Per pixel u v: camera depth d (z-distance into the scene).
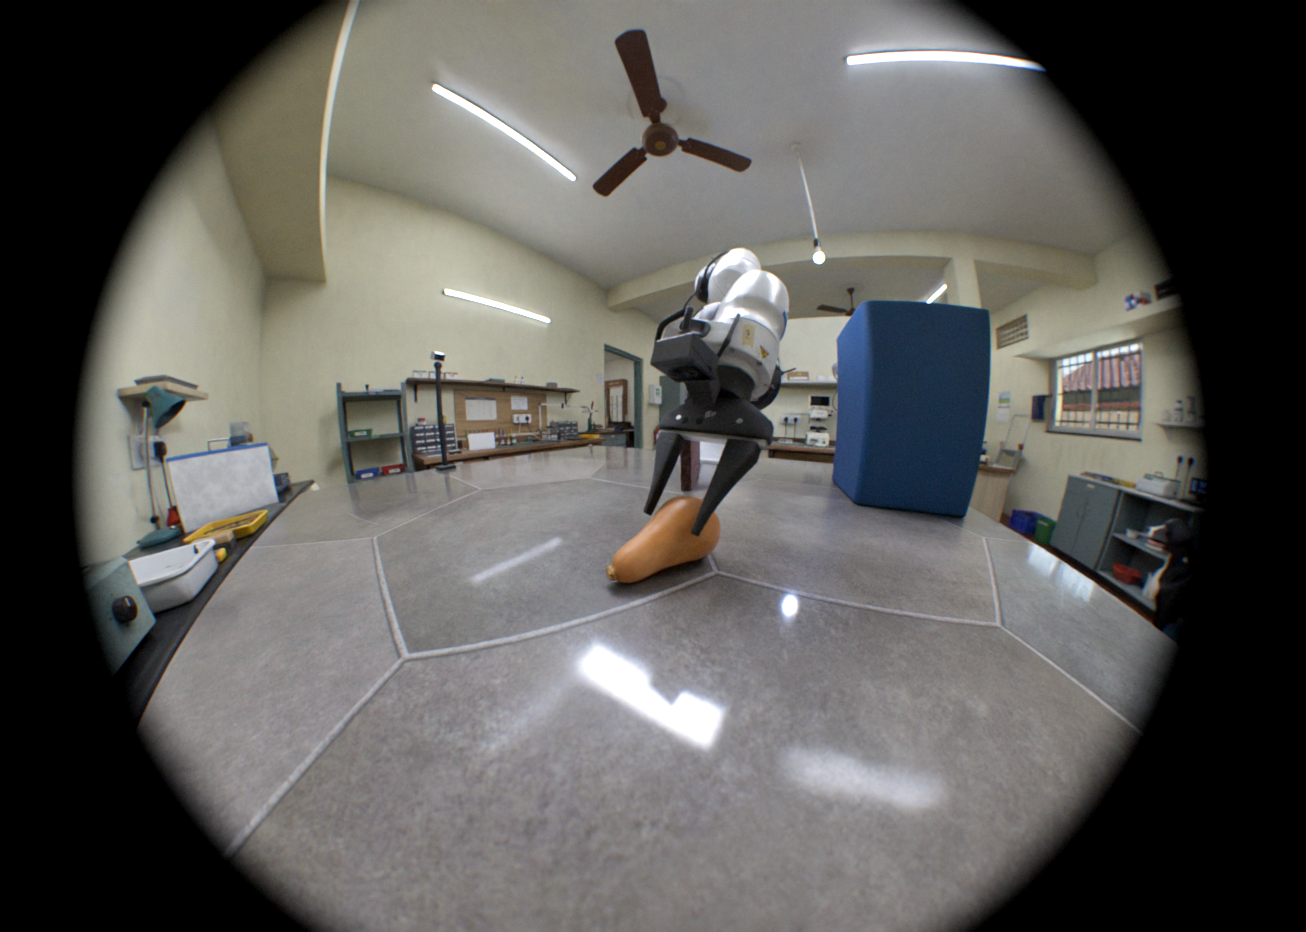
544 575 0.210
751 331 0.215
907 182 0.759
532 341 2.397
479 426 2.049
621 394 7.520
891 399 0.305
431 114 0.504
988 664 0.060
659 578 0.210
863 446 0.349
